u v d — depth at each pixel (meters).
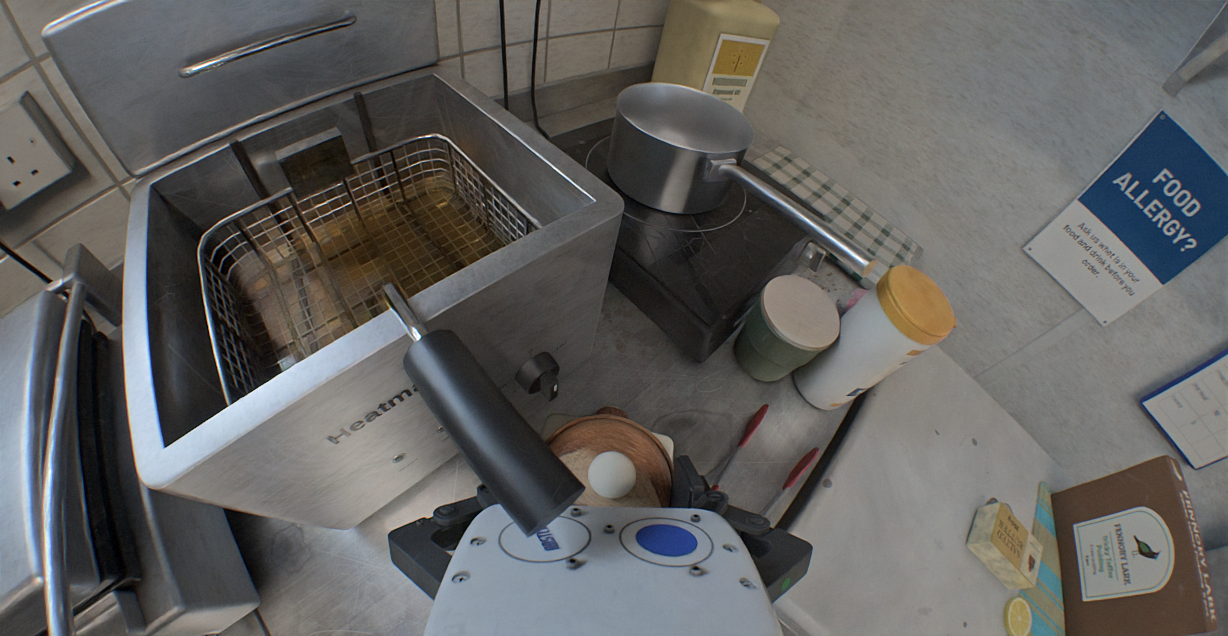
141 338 0.114
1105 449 0.453
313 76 0.228
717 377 0.388
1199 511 0.299
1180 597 0.152
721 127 0.470
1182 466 0.328
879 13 0.480
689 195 0.408
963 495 0.387
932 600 0.304
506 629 0.071
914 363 0.510
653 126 0.500
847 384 0.336
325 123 0.250
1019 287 0.511
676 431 0.347
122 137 0.143
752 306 0.407
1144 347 0.363
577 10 0.550
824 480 0.388
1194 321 0.288
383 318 0.151
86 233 0.228
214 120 0.190
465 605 0.078
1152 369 0.358
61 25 0.081
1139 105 0.271
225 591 0.151
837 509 0.364
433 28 0.272
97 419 0.141
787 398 0.386
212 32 0.155
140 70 0.132
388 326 0.149
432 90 0.303
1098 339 0.425
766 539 0.137
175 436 0.105
